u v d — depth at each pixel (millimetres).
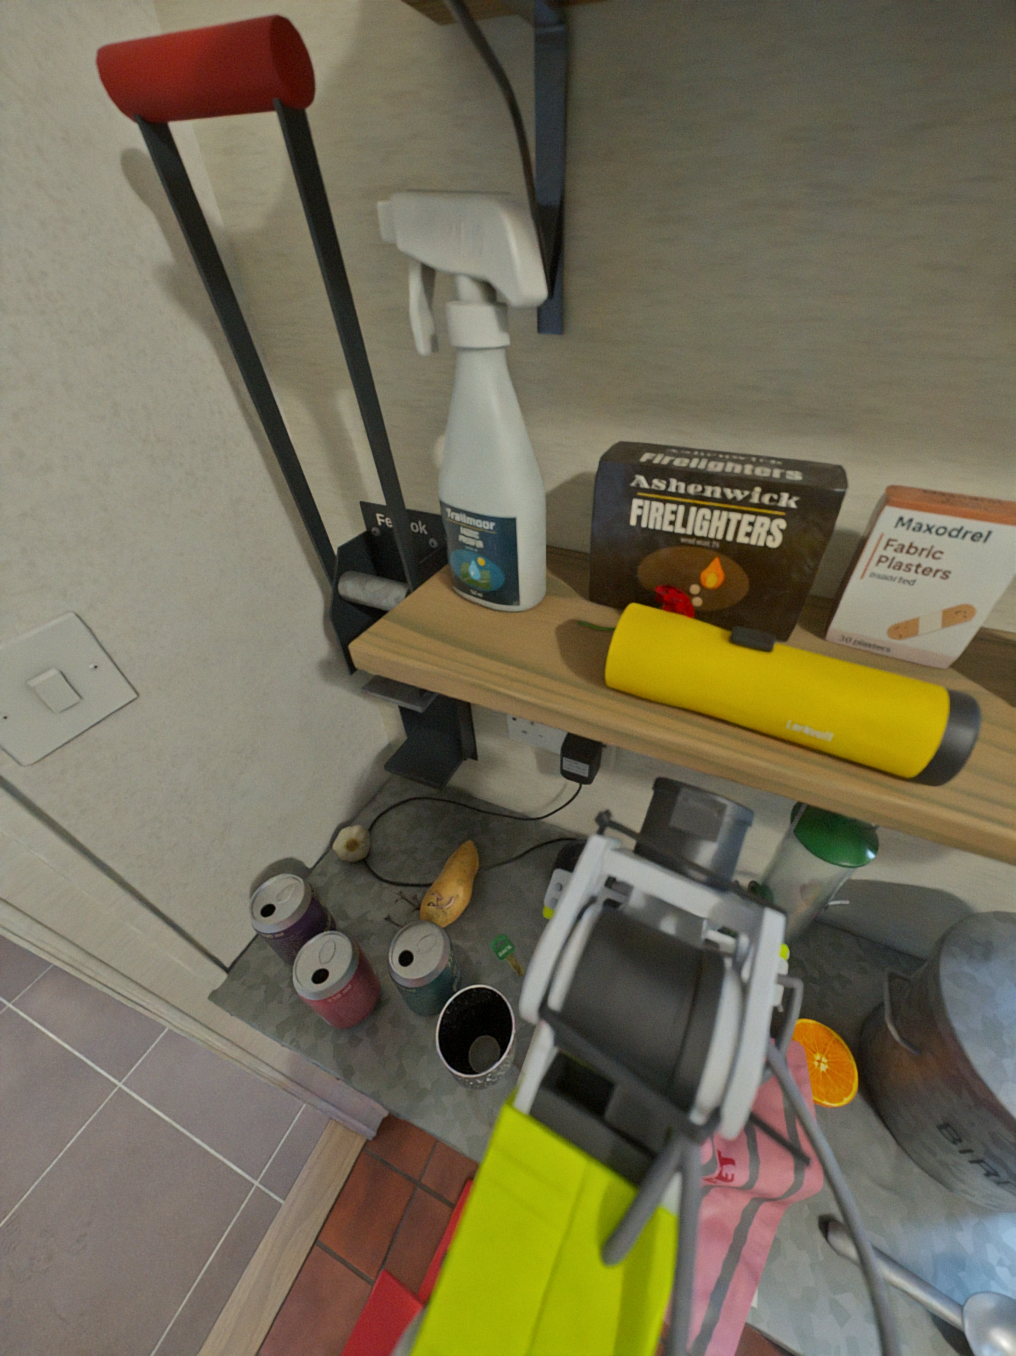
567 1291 151
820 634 346
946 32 217
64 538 348
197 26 318
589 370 353
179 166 298
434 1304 157
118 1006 1327
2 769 349
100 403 347
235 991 563
